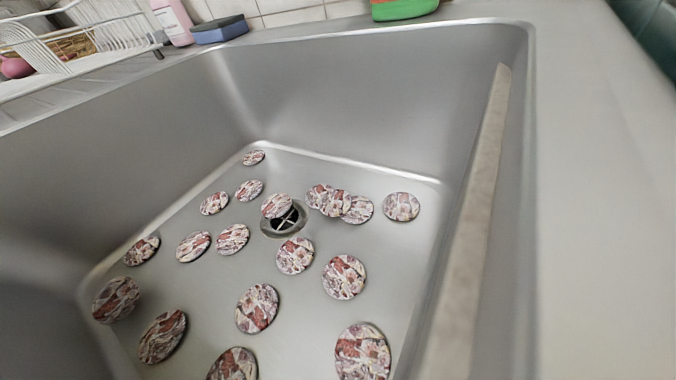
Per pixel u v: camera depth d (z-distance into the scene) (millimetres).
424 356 68
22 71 483
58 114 277
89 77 476
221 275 291
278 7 391
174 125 383
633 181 60
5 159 252
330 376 197
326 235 304
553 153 72
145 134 352
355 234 296
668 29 106
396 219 295
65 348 218
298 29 349
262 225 337
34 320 225
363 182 363
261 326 232
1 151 249
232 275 288
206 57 397
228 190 417
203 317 257
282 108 413
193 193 427
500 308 55
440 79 246
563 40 131
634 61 98
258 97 429
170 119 376
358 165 393
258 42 346
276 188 394
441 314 73
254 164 463
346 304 237
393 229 290
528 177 70
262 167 449
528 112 94
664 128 68
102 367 225
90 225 321
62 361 203
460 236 90
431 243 267
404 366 190
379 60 267
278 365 210
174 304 275
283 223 340
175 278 302
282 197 362
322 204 328
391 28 240
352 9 333
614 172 63
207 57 398
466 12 221
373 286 244
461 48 219
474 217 95
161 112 364
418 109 280
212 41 423
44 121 269
